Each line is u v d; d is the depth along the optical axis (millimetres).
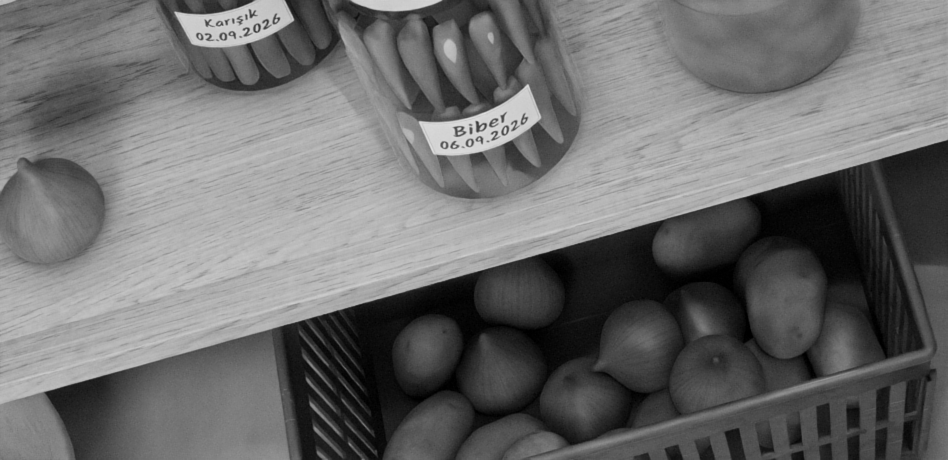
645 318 2013
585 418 2034
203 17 1681
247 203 1711
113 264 1712
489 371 2068
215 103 1761
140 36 1808
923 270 2090
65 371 1681
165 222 1719
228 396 2184
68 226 1681
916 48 1651
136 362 1686
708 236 2087
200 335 1673
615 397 2040
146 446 2178
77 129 1778
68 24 1830
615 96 1686
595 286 2150
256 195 1713
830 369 2001
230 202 1715
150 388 2207
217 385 2193
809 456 1939
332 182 1704
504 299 2090
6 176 1772
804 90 1654
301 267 1675
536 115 1612
